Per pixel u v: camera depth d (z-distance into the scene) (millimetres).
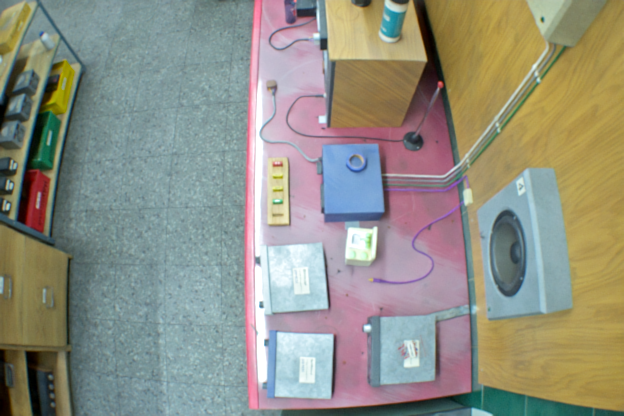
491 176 946
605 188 495
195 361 1891
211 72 2347
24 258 1516
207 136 2226
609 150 477
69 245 2045
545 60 626
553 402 622
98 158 2194
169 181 2152
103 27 2494
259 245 1196
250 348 1113
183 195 2130
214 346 1915
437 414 1045
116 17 2517
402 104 1165
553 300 585
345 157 1171
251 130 1298
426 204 1233
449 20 1121
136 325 1934
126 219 2092
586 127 534
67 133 2246
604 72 459
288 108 1321
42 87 1849
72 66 2282
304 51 1387
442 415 1044
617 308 451
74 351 1876
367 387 1082
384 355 1014
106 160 2190
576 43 519
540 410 666
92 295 1970
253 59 1377
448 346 1113
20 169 1697
